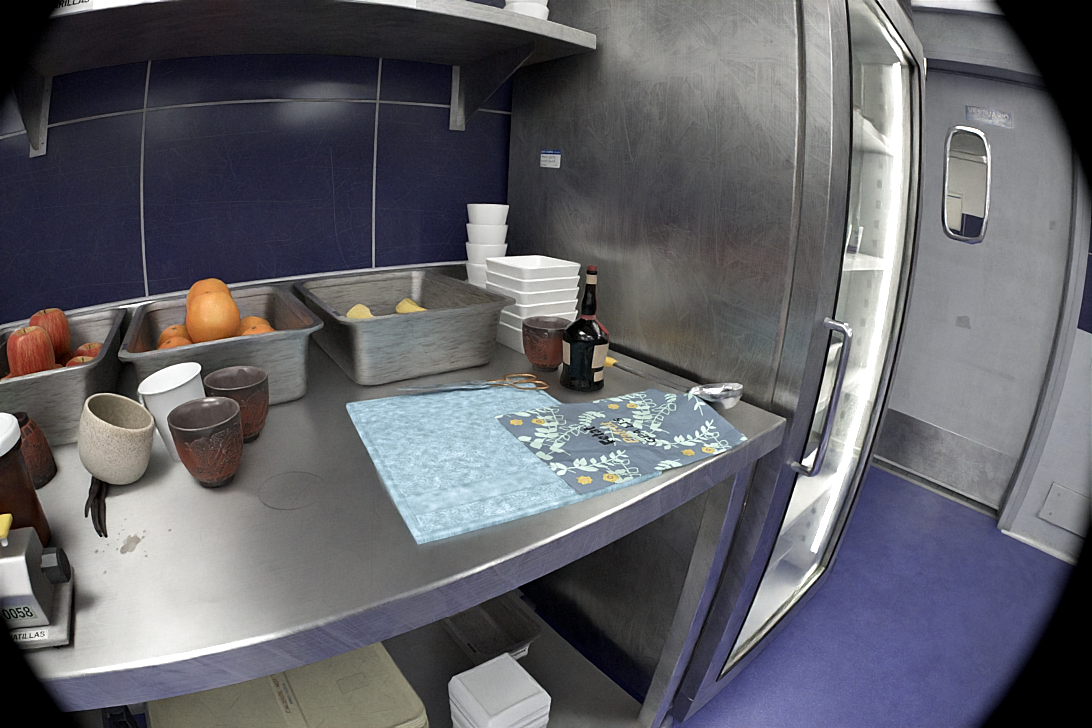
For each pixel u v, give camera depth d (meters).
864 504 1.923
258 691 0.739
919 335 2.042
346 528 0.389
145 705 0.682
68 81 0.506
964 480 1.864
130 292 0.703
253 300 0.796
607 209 0.869
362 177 0.915
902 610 1.271
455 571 0.354
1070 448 1.259
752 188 0.640
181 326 0.675
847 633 1.232
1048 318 1.424
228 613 0.277
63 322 0.519
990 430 1.739
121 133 0.609
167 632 0.244
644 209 0.804
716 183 0.686
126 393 0.586
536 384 0.718
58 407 0.408
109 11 0.354
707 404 0.609
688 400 0.626
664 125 0.737
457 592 0.353
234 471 0.427
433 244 1.049
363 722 0.727
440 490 0.448
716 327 0.732
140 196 0.669
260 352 0.559
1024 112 1.298
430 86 0.934
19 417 0.346
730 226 0.682
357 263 0.962
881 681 1.013
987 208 1.610
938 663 1.004
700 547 0.700
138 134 0.631
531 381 0.708
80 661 0.191
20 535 0.210
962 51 1.374
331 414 0.590
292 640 0.278
